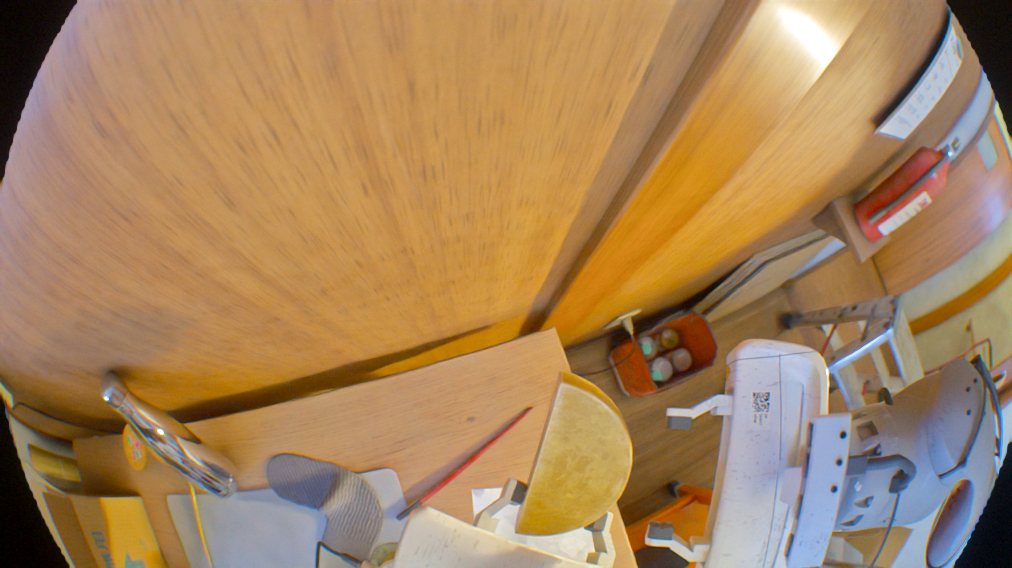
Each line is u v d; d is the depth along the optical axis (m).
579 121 0.178
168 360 0.253
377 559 0.372
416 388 0.468
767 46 0.119
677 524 0.893
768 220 0.530
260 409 0.426
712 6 0.111
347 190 0.168
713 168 0.240
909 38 0.085
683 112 0.171
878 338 0.651
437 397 0.467
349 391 0.455
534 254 0.338
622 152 0.218
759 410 0.190
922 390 0.121
